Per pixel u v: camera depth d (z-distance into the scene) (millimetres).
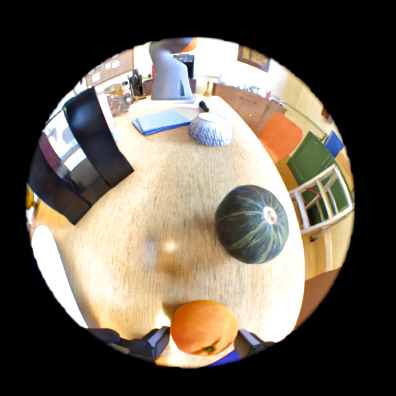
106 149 94
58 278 52
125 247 103
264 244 58
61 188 66
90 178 106
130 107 386
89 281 75
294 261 96
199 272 96
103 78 689
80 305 50
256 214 64
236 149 199
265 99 934
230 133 188
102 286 76
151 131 212
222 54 571
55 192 59
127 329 53
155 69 249
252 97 978
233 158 182
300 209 648
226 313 52
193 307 59
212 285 89
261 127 1387
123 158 122
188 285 89
